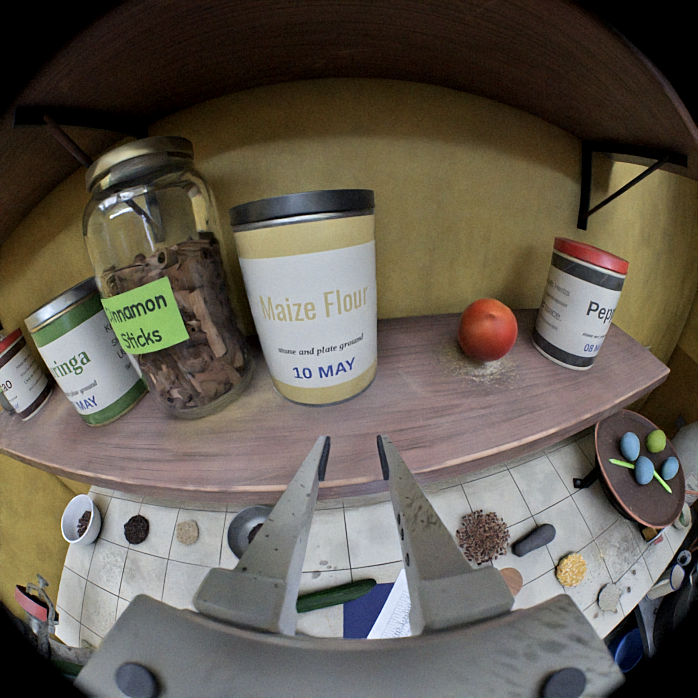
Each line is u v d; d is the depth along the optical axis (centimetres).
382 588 36.6
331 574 39.9
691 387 41.8
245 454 16.0
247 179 20.4
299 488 7.4
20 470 34.9
